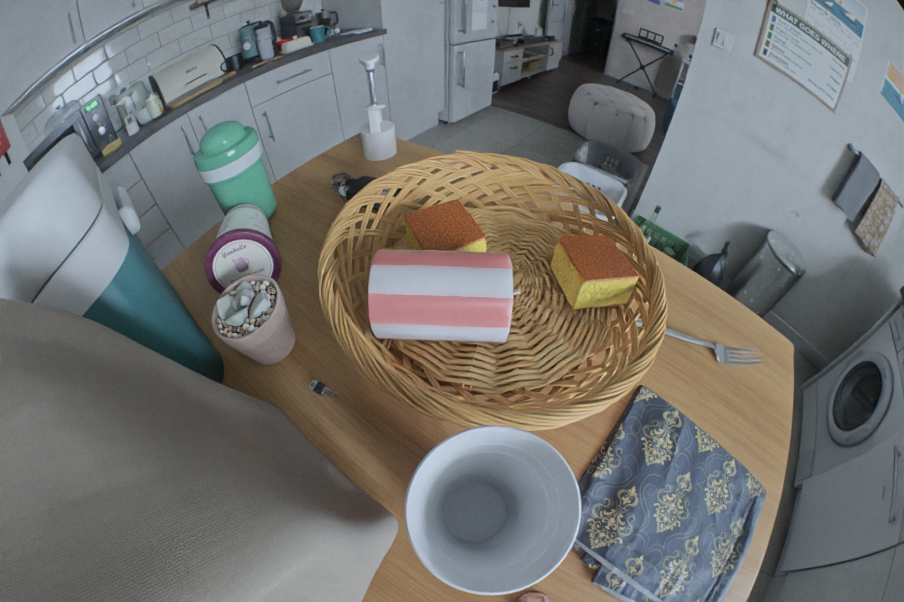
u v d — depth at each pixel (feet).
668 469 0.718
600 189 5.953
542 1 10.719
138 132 2.648
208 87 3.141
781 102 2.282
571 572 0.610
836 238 2.612
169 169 3.323
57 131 1.672
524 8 10.182
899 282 1.647
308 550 0.254
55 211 0.273
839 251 2.651
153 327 0.585
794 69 1.776
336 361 0.950
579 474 0.759
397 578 0.614
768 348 0.950
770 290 3.441
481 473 0.685
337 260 0.904
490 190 1.259
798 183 2.775
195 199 3.947
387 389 0.672
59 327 0.214
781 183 3.015
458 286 0.743
